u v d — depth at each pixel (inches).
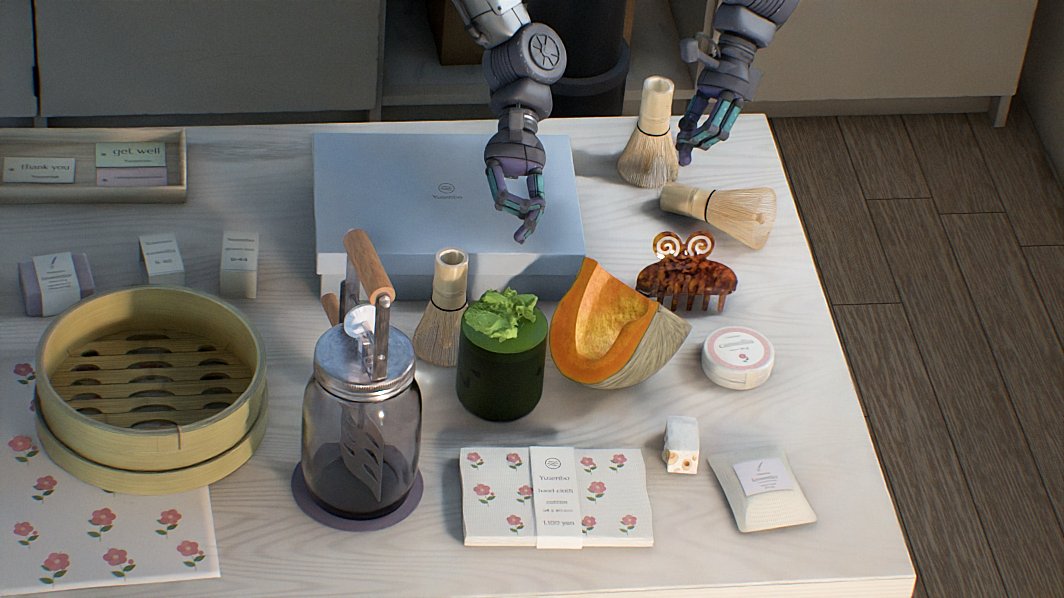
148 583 92.47
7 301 102.73
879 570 95.47
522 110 98.29
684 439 98.38
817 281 107.12
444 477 97.35
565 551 95.03
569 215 105.08
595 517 95.65
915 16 162.62
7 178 107.86
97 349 99.77
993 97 169.97
